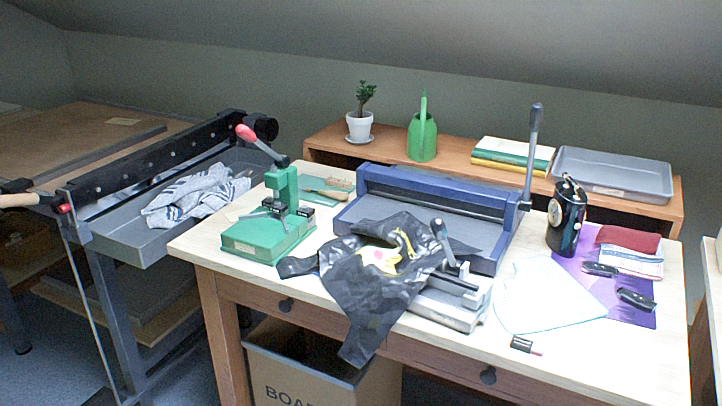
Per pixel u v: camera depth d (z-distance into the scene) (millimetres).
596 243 1266
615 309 1071
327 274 1147
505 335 1008
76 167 1546
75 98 3320
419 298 1056
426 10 1620
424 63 2109
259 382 1534
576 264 1215
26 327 2246
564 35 1541
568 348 976
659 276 1152
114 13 2514
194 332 2075
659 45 1443
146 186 1551
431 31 1771
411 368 2008
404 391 1949
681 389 885
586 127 1993
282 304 1203
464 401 1906
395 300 1041
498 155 1534
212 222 1391
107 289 1532
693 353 1327
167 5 2199
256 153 1852
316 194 1529
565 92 1974
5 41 2856
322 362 1784
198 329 2093
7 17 2836
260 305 1293
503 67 1926
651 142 1909
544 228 1364
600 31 1457
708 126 1800
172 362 1872
